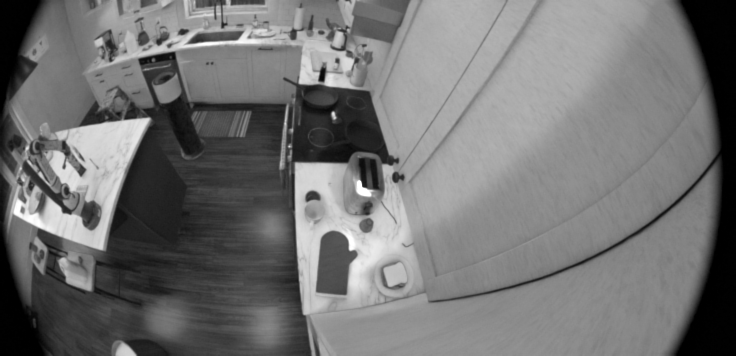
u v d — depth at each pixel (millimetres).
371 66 1762
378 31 1268
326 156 1199
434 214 475
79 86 1123
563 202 192
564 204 190
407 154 585
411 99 573
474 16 313
